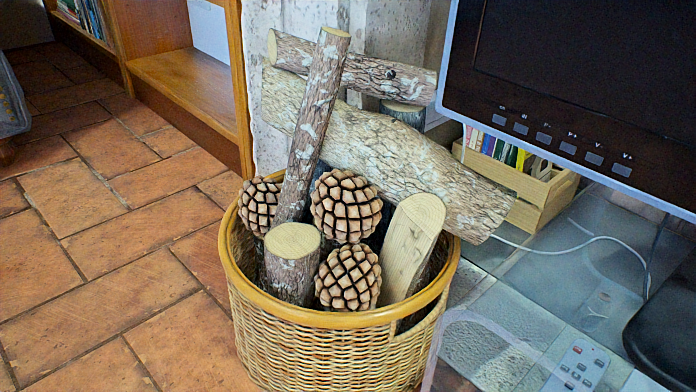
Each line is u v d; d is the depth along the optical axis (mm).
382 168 521
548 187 862
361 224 518
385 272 575
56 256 829
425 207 507
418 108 597
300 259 501
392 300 577
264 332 559
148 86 1238
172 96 1130
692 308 361
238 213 633
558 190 935
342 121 534
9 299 749
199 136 1125
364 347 533
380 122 522
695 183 340
